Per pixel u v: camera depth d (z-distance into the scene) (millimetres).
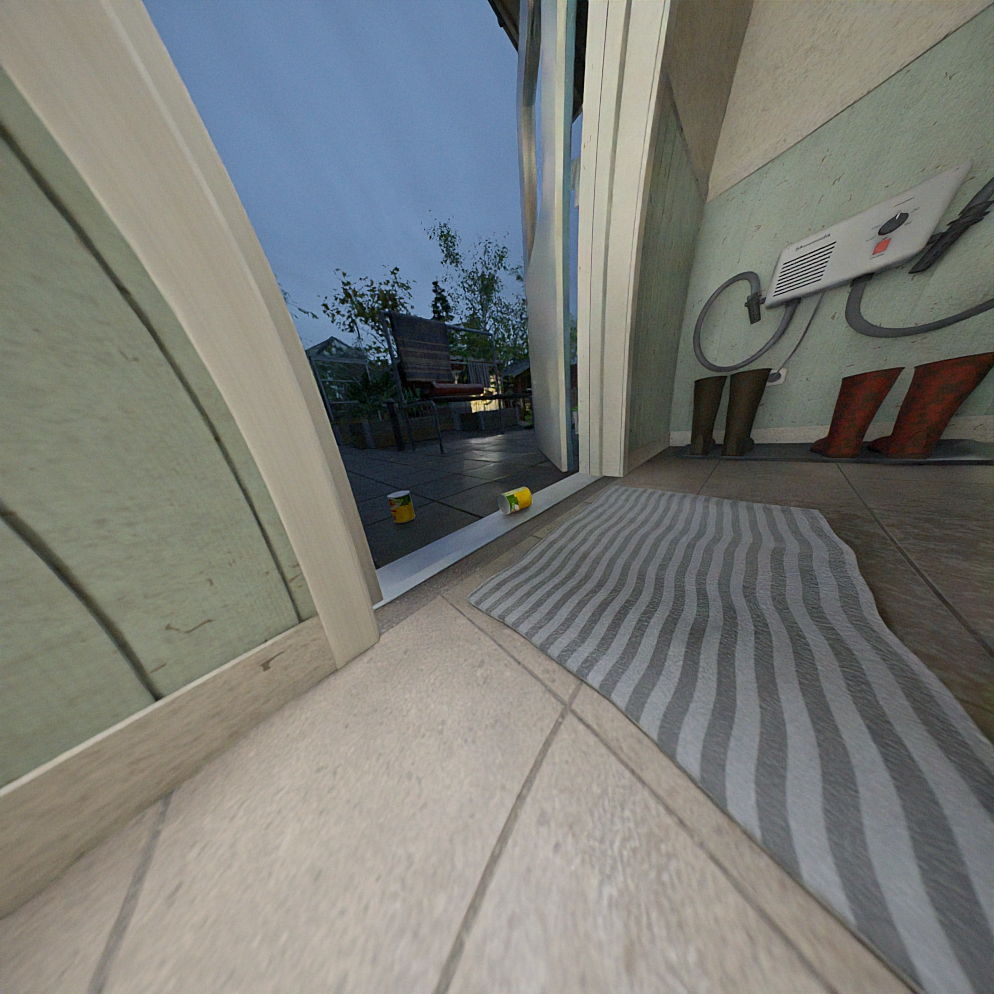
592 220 961
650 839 231
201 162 327
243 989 216
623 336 994
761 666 336
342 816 261
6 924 273
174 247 256
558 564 560
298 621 356
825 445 1121
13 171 233
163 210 254
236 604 314
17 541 240
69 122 235
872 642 364
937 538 580
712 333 1447
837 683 323
